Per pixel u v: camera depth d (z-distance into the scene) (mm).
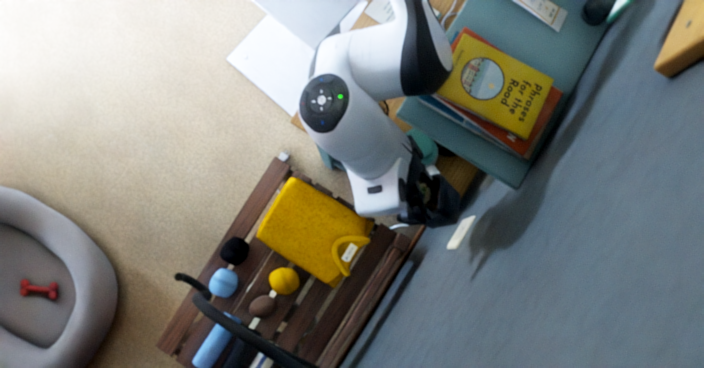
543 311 477
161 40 2216
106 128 2174
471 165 1367
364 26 1415
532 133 854
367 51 756
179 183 2142
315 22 1459
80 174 2153
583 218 517
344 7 1462
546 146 866
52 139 2173
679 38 460
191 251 2109
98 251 2022
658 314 300
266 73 2177
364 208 821
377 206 812
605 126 616
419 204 936
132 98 2188
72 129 2177
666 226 350
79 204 2138
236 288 1596
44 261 2054
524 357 455
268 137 2158
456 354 659
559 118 890
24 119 2186
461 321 734
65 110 2187
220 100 2180
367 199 820
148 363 2058
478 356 575
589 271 432
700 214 316
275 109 2171
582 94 823
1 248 2062
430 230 1830
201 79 2192
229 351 1548
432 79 745
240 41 2208
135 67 2203
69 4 2245
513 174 881
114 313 2052
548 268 532
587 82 835
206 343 1544
